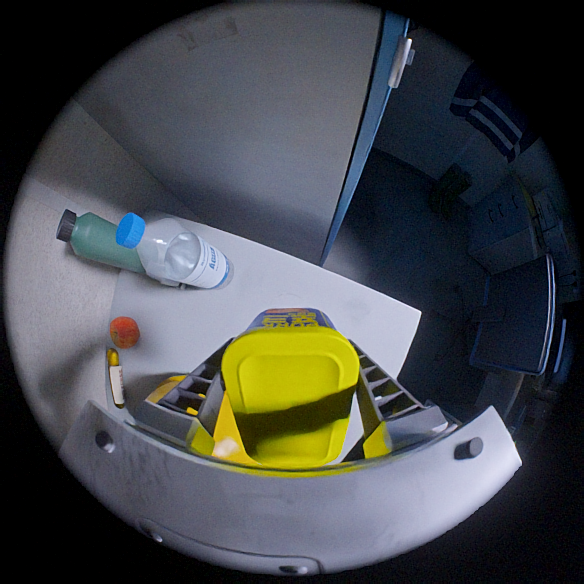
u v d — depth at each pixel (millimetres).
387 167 1122
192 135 171
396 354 283
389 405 57
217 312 312
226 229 652
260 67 66
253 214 414
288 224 397
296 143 158
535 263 199
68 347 182
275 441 69
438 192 966
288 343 63
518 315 274
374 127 104
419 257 1024
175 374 302
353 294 302
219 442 172
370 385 61
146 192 352
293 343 63
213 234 331
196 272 204
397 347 284
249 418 67
